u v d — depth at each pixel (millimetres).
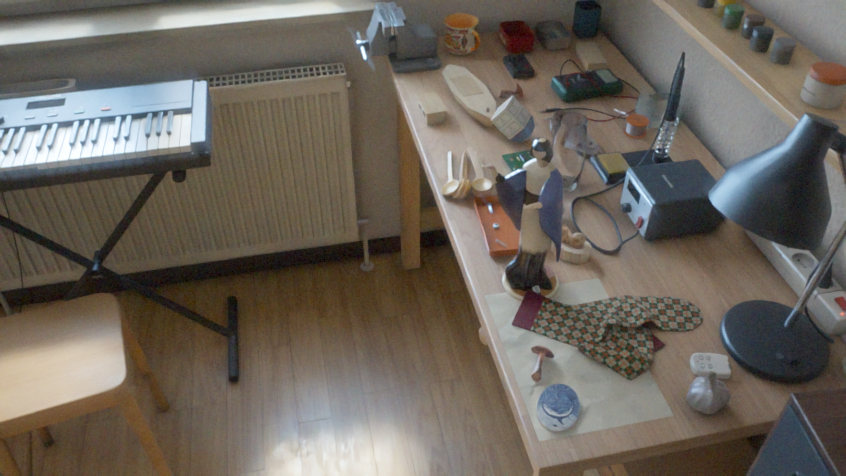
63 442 1946
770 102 1144
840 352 1156
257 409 2029
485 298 1248
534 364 1139
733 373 1125
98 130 1637
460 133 1639
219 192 2120
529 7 2046
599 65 1845
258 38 1936
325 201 2223
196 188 2092
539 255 1205
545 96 1763
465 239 1365
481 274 1293
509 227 1386
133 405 1557
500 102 1742
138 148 1592
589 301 1242
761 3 1374
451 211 1428
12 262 2123
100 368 1533
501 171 1529
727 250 1341
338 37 1983
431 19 2007
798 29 1284
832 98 1097
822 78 1085
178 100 1718
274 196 2168
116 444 1942
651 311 1220
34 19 1867
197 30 1841
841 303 1178
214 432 1972
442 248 2539
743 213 818
